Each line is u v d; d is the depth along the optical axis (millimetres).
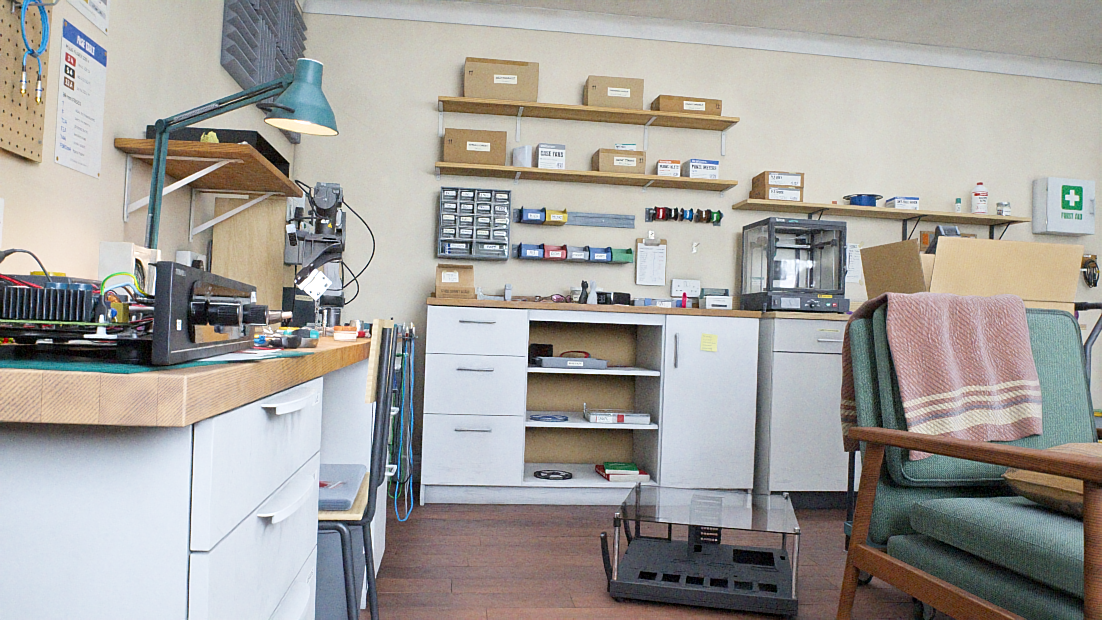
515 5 3939
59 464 640
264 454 844
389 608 2151
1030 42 4090
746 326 3576
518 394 3447
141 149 1869
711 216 4021
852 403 2040
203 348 706
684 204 4119
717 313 3552
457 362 3418
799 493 3607
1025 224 4356
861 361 1958
